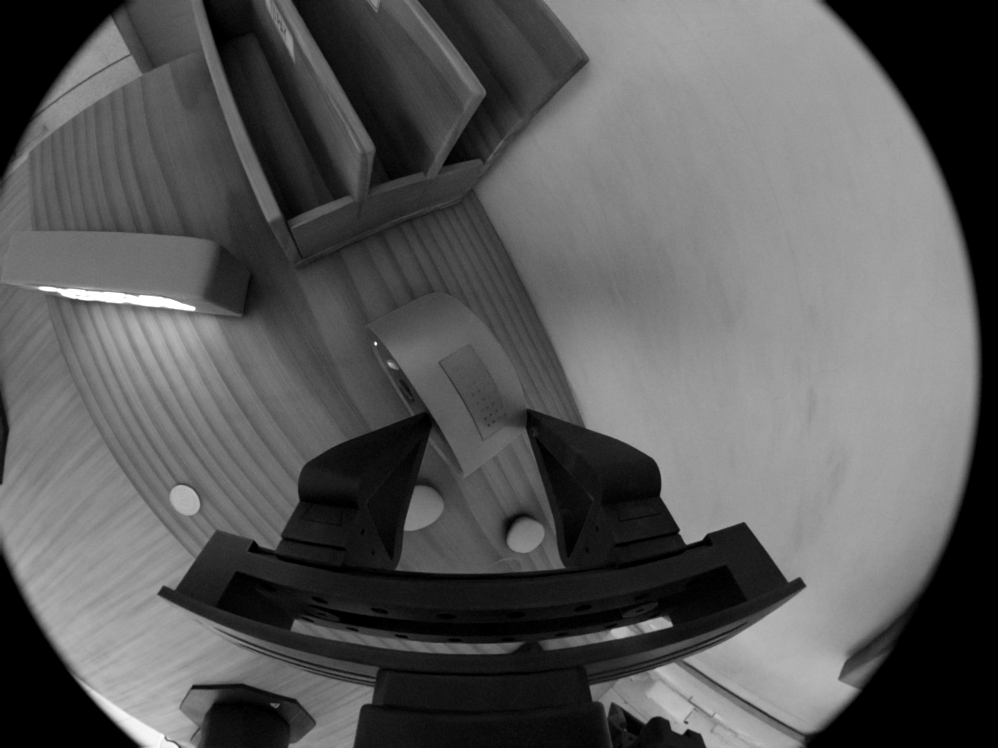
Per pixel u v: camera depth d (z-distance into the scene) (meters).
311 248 0.146
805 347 0.085
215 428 0.143
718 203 0.092
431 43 0.075
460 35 0.100
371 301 0.187
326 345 0.175
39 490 0.095
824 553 0.093
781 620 0.133
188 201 0.125
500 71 0.103
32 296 0.096
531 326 0.244
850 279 0.057
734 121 0.065
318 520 0.062
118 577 0.136
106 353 0.104
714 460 0.161
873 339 0.055
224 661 0.180
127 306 0.111
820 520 0.095
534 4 0.066
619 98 0.095
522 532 0.226
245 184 0.142
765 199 0.074
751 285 0.097
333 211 0.121
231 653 0.187
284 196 0.146
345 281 0.179
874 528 0.060
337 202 0.121
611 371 0.214
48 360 0.113
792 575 0.119
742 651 0.196
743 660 0.199
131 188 0.101
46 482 0.102
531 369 0.245
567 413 0.266
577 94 0.109
